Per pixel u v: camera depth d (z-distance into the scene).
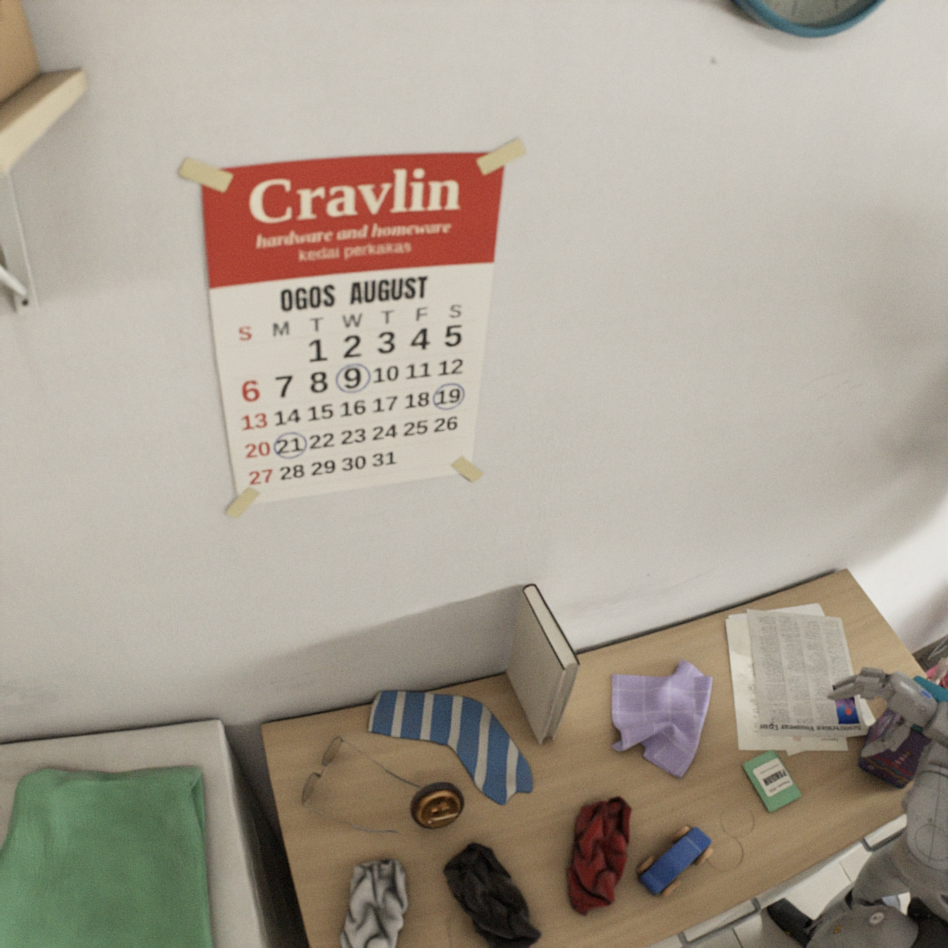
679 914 0.830
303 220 0.590
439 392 0.760
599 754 1.040
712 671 1.165
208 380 0.663
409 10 0.493
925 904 0.933
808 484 1.119
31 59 0.390
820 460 1.086
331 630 0.964
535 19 0.526
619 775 1.011
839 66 0.625
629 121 0.617
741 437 0.975
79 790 0.826
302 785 0.969
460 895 0.826
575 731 1.071
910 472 1.239
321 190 0.577
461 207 0.629
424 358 0.726
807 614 1.264
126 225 0.536
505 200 0.639
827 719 1.079
